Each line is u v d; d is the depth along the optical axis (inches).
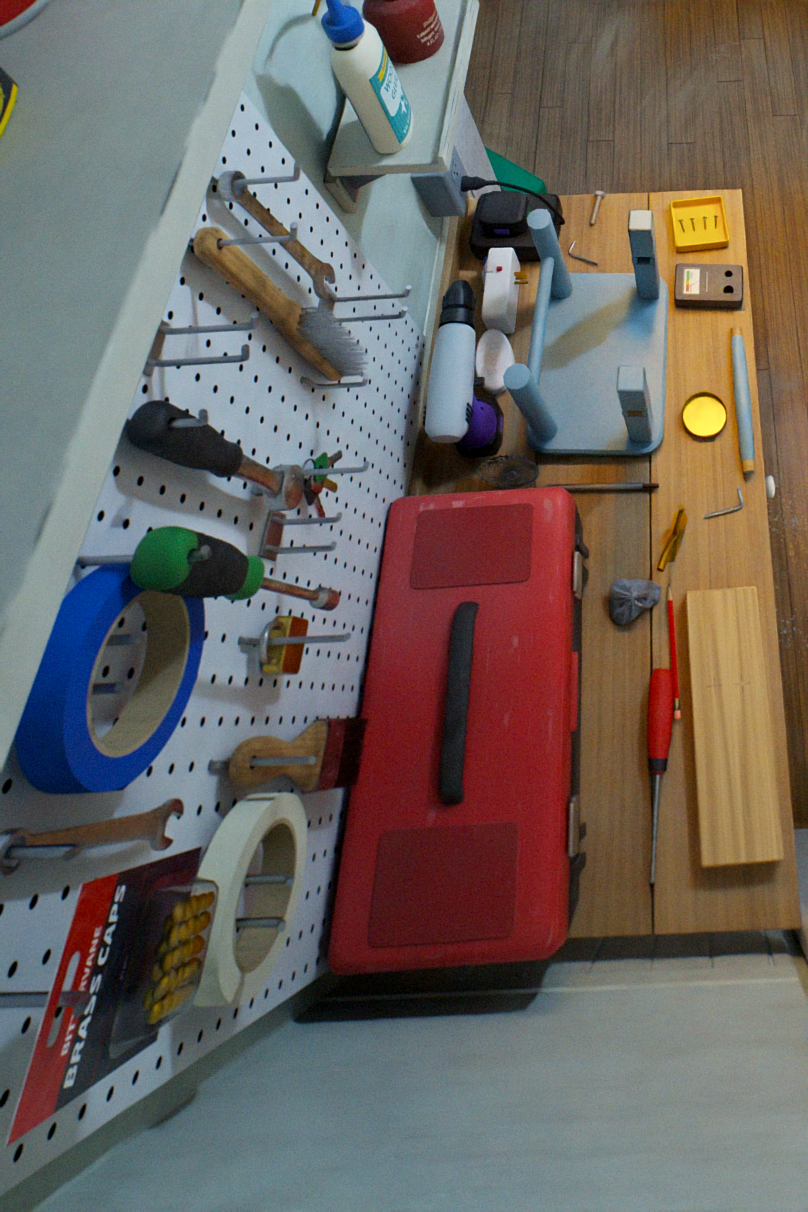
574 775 33.71
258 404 25.95
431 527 35.49
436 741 31.28
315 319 27.38
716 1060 23.78
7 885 16.04
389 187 40.62
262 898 23.81
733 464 43.69
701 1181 17.68
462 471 43.68
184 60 12.16
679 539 41.51
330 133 34.05
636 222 41.49
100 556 18.20
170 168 11.07
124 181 10.96
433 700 32.02
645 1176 17.95
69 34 12.49
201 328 21.10
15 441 9.04
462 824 29.86
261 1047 26.15
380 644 33.11
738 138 99.36
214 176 23.97
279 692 26.60
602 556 41.28
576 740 35.00
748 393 45.15
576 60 106.74
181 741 21.53
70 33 12.50
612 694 37.99
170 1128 21.02
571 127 100.63
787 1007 27.77
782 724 37.24
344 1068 24.28
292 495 25.23
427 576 34.41
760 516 42.22
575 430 43.96
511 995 30.12
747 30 109.31
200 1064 23.27
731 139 99.29
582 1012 28.09
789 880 34.22
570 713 33.19
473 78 105.29
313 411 29.69
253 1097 22.61
